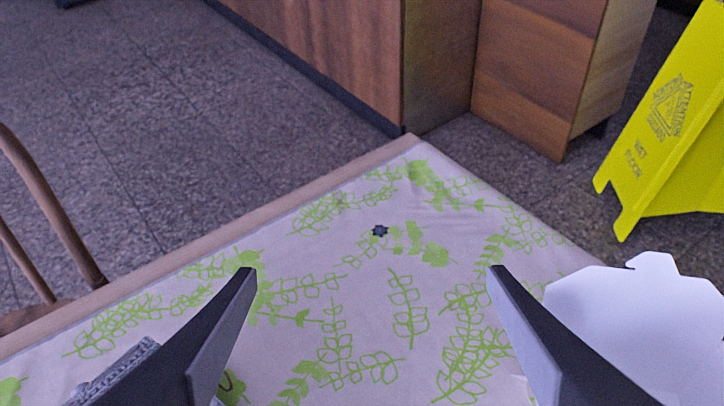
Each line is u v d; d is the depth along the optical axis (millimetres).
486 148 1850
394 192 602
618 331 388
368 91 1883
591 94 1615
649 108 1421
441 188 603
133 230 1633
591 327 391
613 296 373
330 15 1864
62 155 1943
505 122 1882
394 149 662
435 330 465
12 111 2190
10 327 847
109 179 1825
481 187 595
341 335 466
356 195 601
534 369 102
